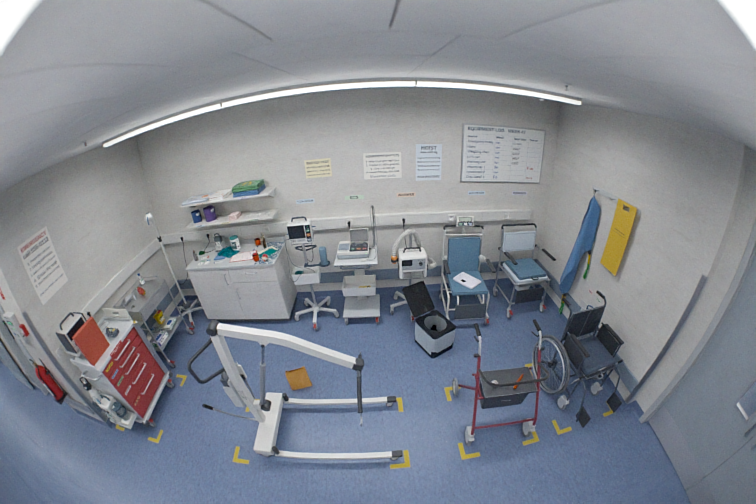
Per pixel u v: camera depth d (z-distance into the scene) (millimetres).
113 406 1496
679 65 326
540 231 3667
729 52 135
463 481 1740
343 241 3262
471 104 2814
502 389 1882
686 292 1410
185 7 239
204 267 2913
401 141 2985
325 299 3649
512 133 2977
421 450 2017
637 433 1715
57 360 1255
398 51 855
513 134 2983
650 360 1744
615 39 365
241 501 1504
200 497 1437
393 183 3216
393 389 2589
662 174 1576
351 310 3422
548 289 3593
